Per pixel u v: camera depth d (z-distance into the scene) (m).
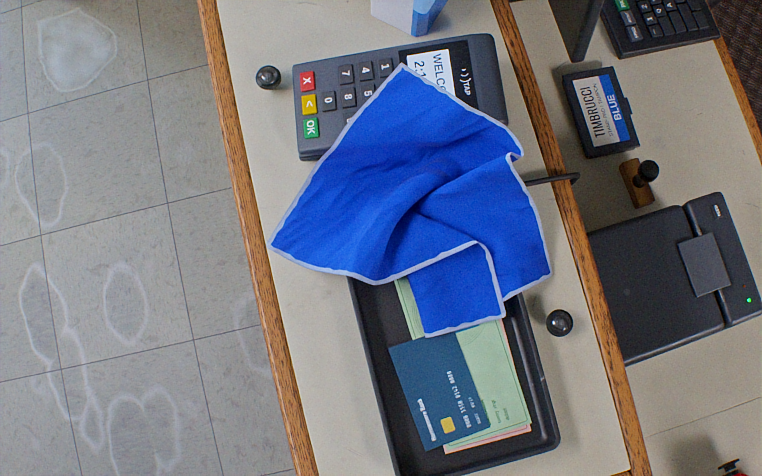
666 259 0.828
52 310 1.720
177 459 1.641
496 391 0.642
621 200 0.991
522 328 0.649
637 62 1.039
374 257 0.633
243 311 1.722
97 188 1.791
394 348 0.650
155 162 1.807
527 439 0.634
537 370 0.631
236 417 1.665
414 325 0.656
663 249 0.831
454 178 0.671
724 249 0.835
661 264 0.827
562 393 0.646
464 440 0.632
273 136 0.701
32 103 1.846
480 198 0.655
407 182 0.659
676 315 0.813
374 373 0.629
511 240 0.656
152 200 1.784
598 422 0.640
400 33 0.727
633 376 0.935
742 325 0.950
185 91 1.851
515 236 0.658
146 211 1.778
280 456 1.645
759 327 0.949
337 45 0.723
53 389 1.675
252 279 0.671
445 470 0.626
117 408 1.667
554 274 0.671
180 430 1.657
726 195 0.993
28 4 1.918
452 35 0.726
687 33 1.035
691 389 0.930
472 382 0.643
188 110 1.839
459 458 0.631
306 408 0.643
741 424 0.918
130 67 1.868
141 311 1.721
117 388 1.678
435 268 0.652
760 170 1.002
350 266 0.633
